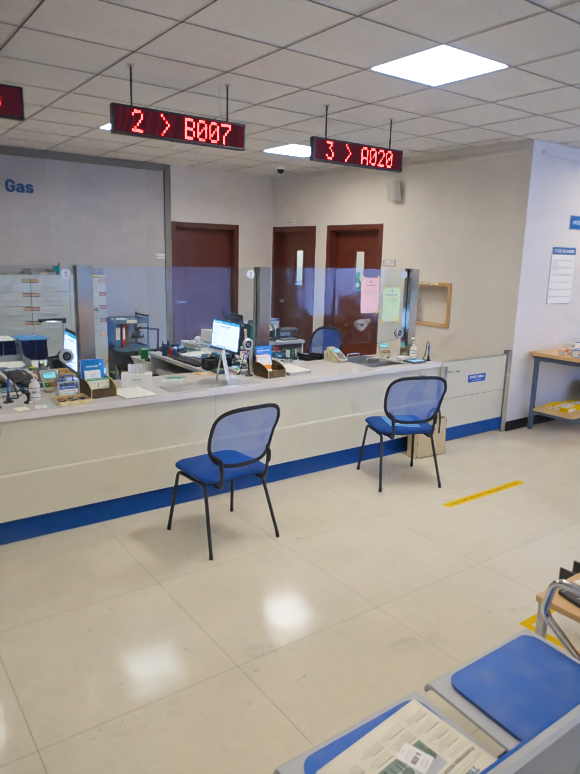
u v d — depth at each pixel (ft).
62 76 13.173
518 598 10.383
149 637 9.077
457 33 10.048
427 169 21.961
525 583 10.870
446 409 18.556
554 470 16.764
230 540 12.198
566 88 13.074
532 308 20.123
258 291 15.128
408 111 15.466
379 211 24.089
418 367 17.416
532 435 20.054
